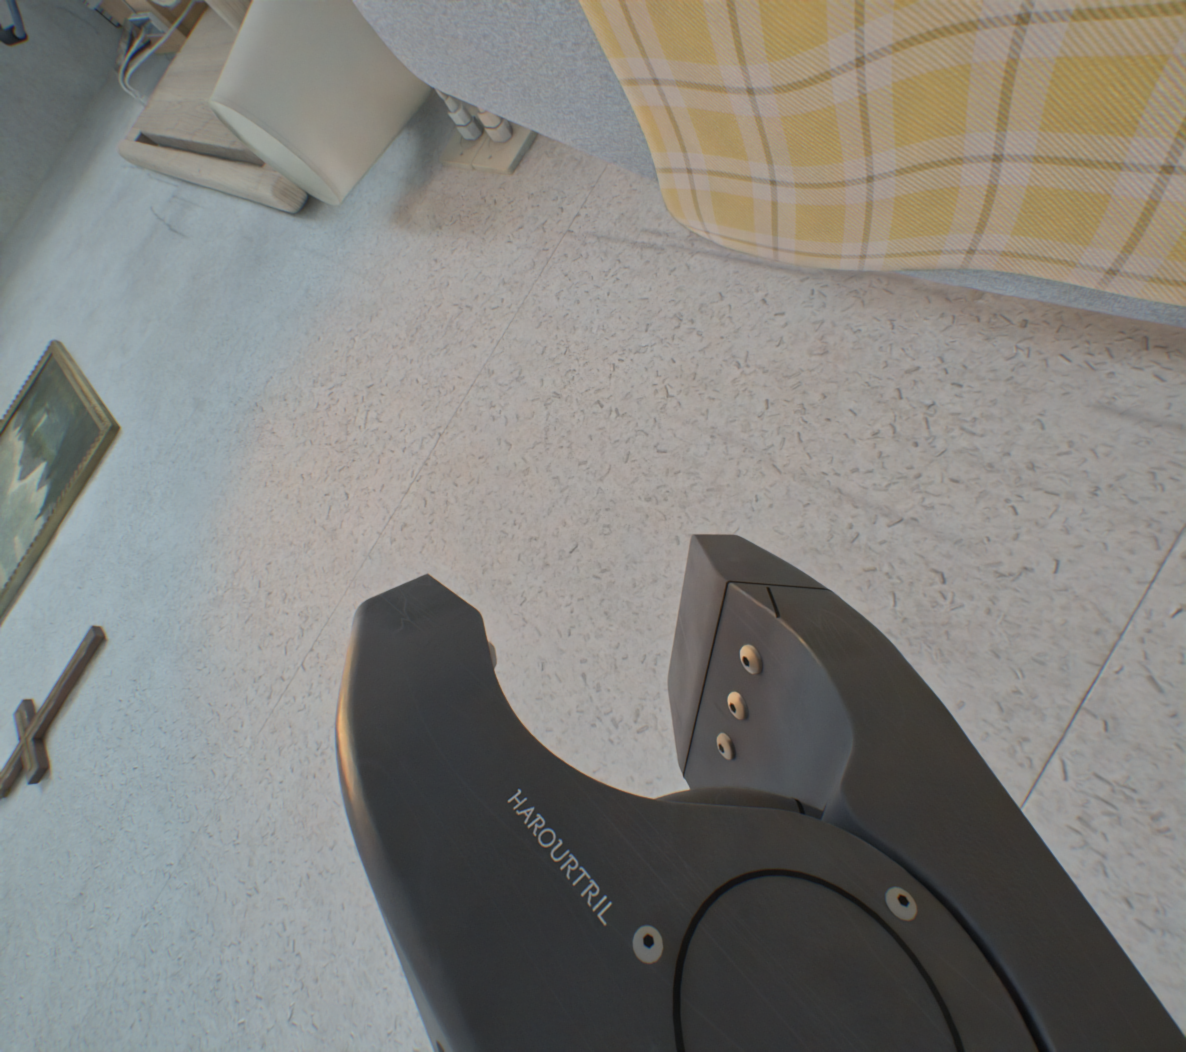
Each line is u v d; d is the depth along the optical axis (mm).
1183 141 189
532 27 306
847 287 402
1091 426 308
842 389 380
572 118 360
